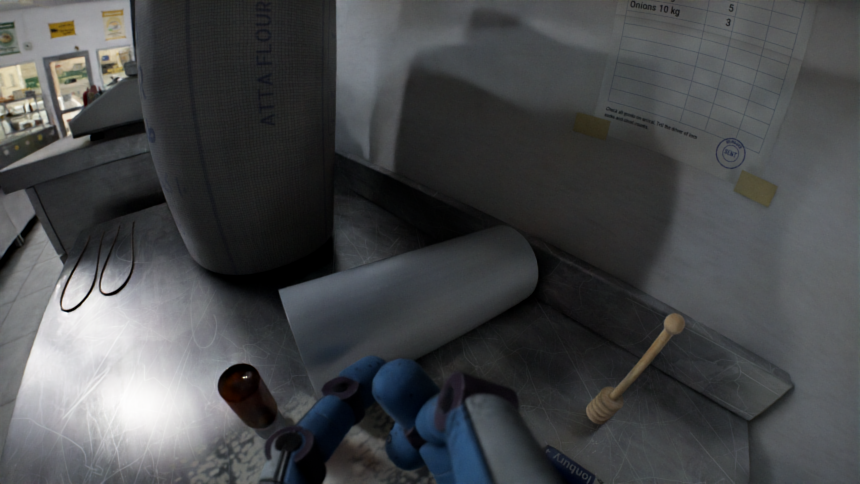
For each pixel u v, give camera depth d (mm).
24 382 94
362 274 178
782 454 134
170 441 118
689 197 180
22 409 80
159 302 213
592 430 167
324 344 141
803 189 111
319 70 220
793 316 129
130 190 365
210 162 186
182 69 144
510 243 237
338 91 474
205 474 110
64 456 76
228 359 185
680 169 179
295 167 234
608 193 230
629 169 210
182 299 224
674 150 177
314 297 155
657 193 198
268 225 241
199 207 203
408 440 87
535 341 244
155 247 284
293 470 63
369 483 131
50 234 262
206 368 172
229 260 240
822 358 111
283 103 199
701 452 138
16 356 500
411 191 383
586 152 232
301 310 145
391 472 139
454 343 235
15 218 980
